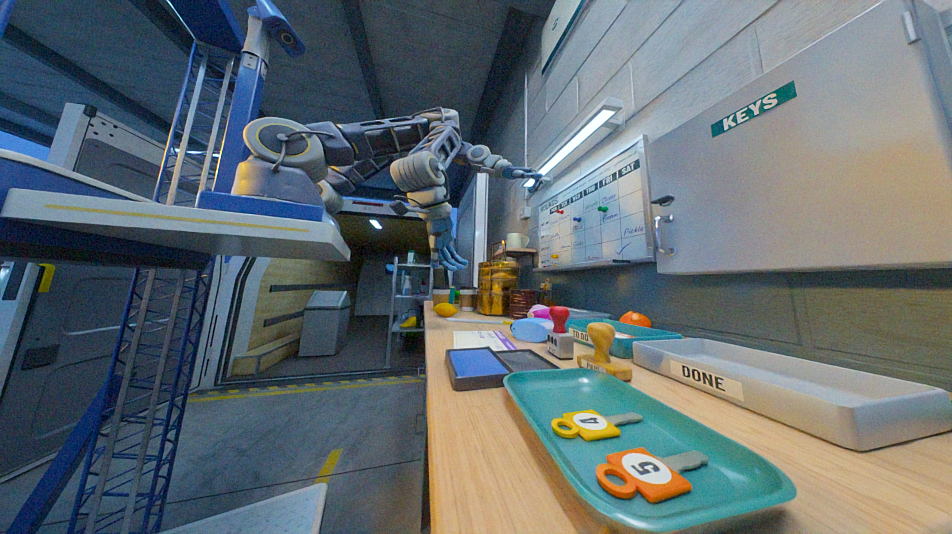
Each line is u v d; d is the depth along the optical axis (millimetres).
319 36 1483
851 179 253
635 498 106
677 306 488
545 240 1014
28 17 1403
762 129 323
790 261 291
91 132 1054
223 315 1811
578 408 182
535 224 1150
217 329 1790
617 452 135
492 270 716
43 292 943
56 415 1004
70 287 1013
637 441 144
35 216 274
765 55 381
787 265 293
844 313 295
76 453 527
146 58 1653
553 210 966
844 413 146
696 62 483
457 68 1687
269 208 382
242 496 855
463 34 1455
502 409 184
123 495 571
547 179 1021
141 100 2055
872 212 239
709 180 381
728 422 172
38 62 1700
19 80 1866
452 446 142
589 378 230
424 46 1539
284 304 2586
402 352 2621
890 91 234
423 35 1465
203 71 694
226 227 349
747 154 337
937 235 208
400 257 5788
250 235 360
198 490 876
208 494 861
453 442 145
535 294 638
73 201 288
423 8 1321
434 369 265
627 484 110
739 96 350
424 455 744
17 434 903
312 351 2417
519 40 1490
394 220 2659
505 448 141
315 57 1623
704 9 475
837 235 259
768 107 319
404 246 4627
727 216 355
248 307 2049
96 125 1068
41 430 966
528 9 1113
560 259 893
